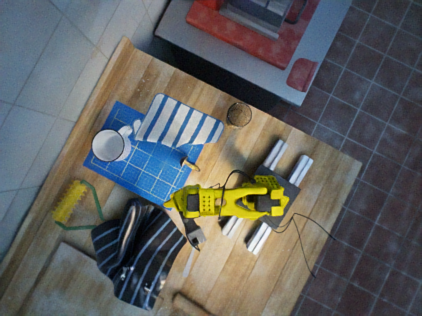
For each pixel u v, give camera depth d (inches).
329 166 32.00
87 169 31.91
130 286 26.54
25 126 22.70
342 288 65.82
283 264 31.38
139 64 32.60
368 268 66.09
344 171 31.98
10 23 17.07
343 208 66.85
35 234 31.23
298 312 65.48
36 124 23.88
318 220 31.66
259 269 31.35
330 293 65.75
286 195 30.39
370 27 69.32
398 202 66.96
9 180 24.03
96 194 30.46
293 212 31.71
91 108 29.72
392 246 66.39
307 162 30.88
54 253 31.37
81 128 29.73
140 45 35.85
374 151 67.62
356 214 66.78
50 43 20.94
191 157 31.91
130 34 31.95
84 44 24.87
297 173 30.76
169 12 35.99
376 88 68.48
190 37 35.81
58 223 30.27
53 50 21.59
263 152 32.07
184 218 22.11
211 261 31.38
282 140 32.15
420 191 67.12
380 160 67.51
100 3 24.22
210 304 31.12
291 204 30.33
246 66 35.62
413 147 67.70
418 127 67.98
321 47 35.79
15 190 25.50
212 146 32.09
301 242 31.52
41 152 26.52
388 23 69.39
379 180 67.24
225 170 31.95
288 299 31.17
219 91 32.44
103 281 30.22
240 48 35.18
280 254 31.44
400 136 67.84
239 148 32.09
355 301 65.66
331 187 31.87
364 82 68.55
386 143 67.74
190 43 35.77
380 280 65.94
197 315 29.70
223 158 32.02
